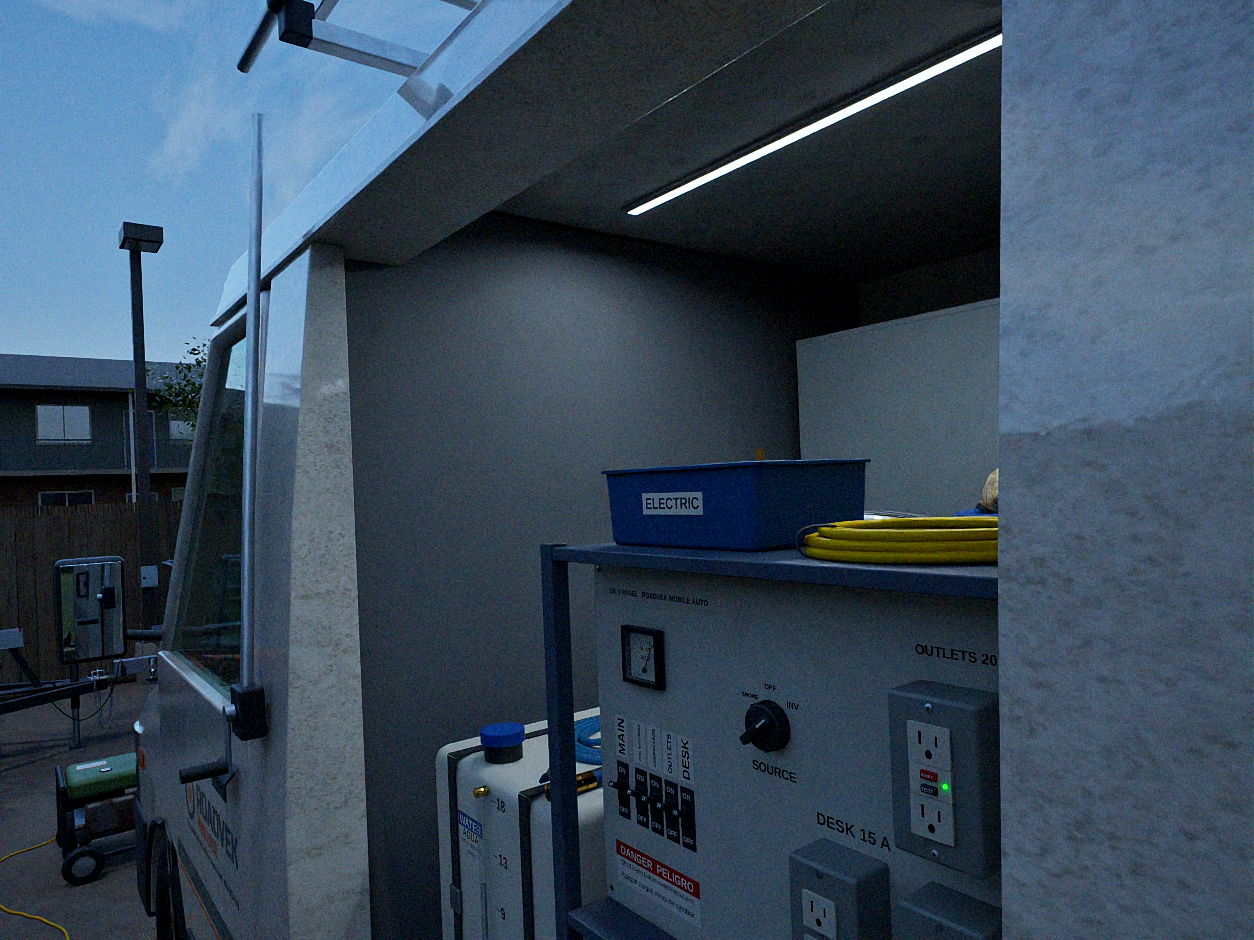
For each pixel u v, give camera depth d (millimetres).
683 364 2058
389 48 1407
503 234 1751
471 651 1678
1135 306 363
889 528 811
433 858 1615
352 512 1456
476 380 1702
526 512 1767
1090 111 384
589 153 1443
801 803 760
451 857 1383
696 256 2096
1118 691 360
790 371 2306
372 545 1558
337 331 1448
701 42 835
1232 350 333
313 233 1379
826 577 654
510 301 1757
